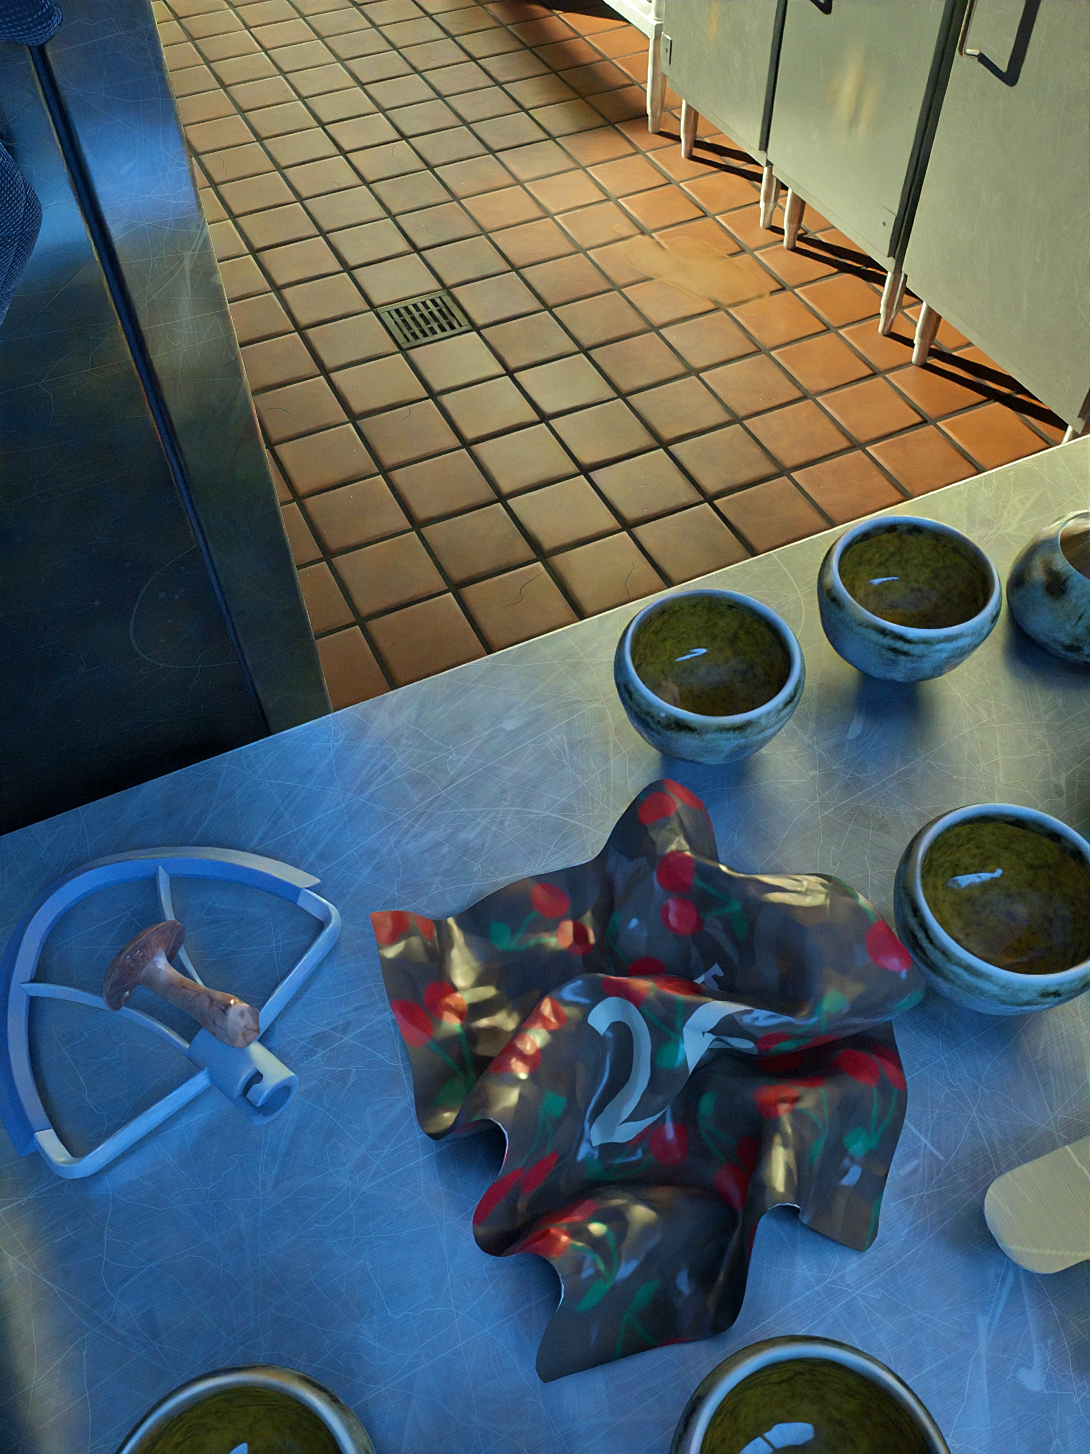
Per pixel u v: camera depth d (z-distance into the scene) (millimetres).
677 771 497
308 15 3087
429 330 2211
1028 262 1720
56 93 498
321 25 3044
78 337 576
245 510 706
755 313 2231
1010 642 539
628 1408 354
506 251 2372
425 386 2108
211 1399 320
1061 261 1663
